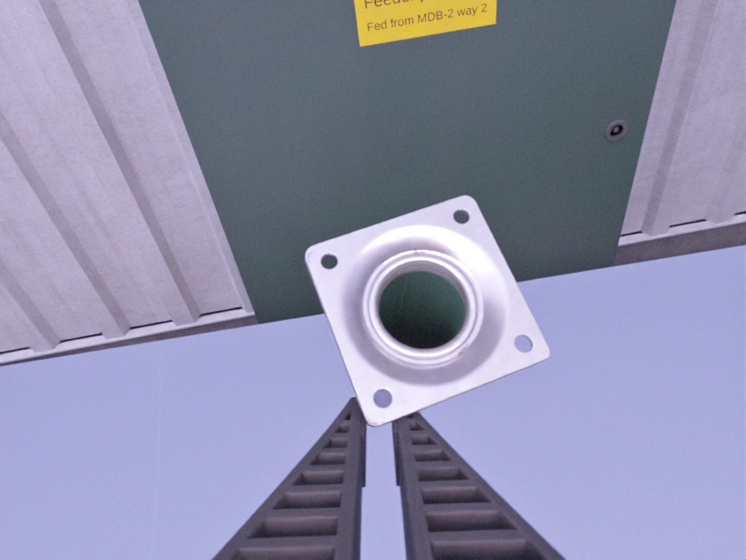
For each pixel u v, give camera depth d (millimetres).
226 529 612
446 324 231
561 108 1016
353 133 984
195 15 819
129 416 718
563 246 1246
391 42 889
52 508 646
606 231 1237
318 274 192
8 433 718
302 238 1118
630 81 1002
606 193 1165
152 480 658
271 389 725
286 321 798
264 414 702
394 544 586
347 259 195
